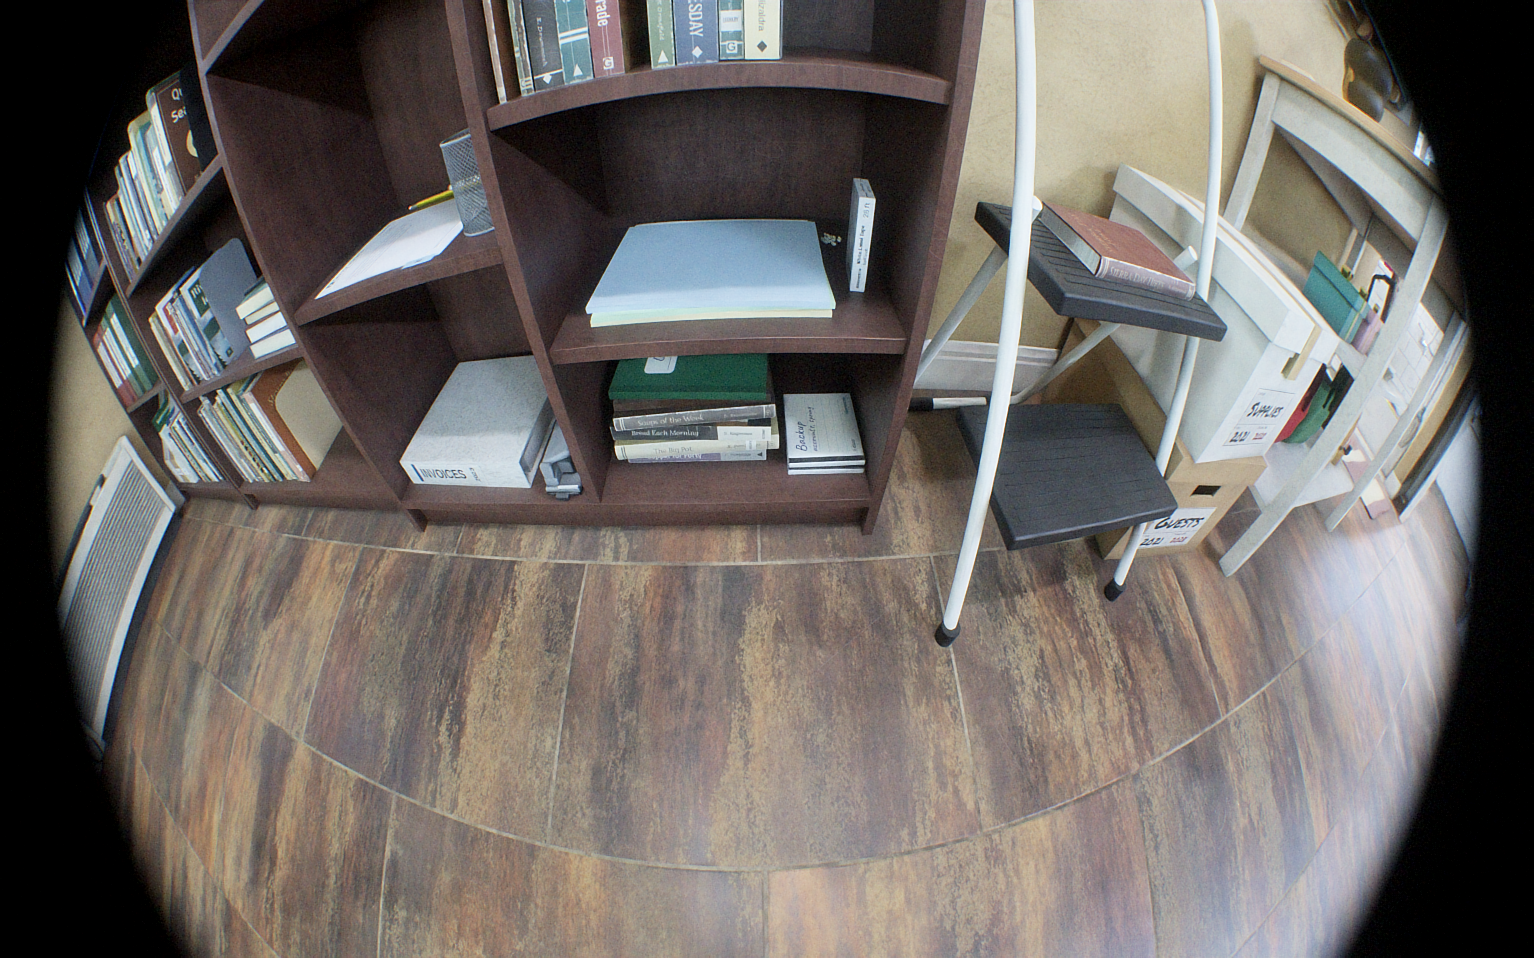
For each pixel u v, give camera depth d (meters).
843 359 0.860
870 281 0.560
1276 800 0.314
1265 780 0.349
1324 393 0.469
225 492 0.666
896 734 0.539
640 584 0.678
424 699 0.532
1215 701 0.476
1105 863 0.379
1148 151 0.541
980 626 0.626
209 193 0.258
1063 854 0.404
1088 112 0.525
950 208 0.368
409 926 0.317
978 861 0.423
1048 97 0.525
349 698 0.503
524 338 0.819
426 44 0.407
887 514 0.756
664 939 0.380
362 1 0.297
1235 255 0.340
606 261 0.607
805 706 0.568
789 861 0.446
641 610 0.652
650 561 0.703
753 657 0.611
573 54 0.284
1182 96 0.442
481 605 0.640
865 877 0.428
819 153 0.613
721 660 0.608
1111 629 0.598
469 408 0.720
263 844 0.282
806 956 0.371
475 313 0.765
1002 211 0.445
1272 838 0.276
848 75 0.297
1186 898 0.297
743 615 0.650
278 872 0.267
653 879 0.427
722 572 0.693
